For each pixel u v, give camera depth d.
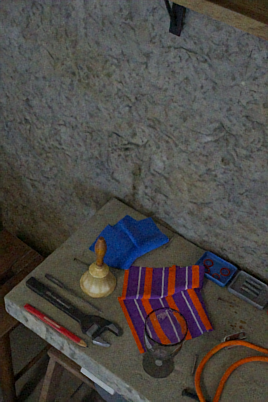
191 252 1.420
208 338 1.261
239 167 1.222
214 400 1.156
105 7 1.203
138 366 1.205
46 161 1.641
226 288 1.354
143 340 1.246
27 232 1.955
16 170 1.764
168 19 1.126
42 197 1.770
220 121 1.192
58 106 1.470
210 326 1.261
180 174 1.340
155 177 1.398
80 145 1.508
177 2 0.826
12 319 1.648
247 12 0.781
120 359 1.213
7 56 1.482
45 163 1.650
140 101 1.295
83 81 1.359
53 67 1.394
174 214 1.431
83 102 1.408
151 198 1.454
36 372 2.036
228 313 1.308
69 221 1.754
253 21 0.771
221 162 1.255
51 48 1.363
